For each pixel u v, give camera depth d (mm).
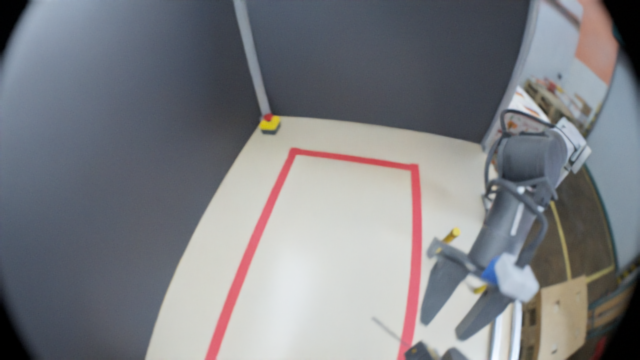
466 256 169
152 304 399
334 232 574
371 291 460
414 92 690
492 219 159
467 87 590
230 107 693
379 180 675
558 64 1509
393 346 362
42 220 122
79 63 155
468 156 714
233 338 396
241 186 705
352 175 697
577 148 133
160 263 449
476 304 166
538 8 201
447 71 577
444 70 579
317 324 419
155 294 417
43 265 104
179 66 422
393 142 787
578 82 1224
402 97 723
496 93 550
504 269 107
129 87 298
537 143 121
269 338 399
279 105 907
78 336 128
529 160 129
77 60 148
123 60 257
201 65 499
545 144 111
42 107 102
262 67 765
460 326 168
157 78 367
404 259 502
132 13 220
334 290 471
